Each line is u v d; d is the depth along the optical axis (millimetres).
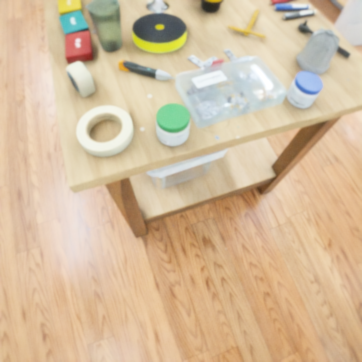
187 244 1290
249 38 699
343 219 1385
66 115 549
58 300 1138
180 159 540
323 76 650
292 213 1387
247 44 686
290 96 587
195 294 1188
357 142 1628
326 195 1445
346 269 1264
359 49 2090
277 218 1371
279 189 1447
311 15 772
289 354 1085
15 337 1054
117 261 1235
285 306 1178
